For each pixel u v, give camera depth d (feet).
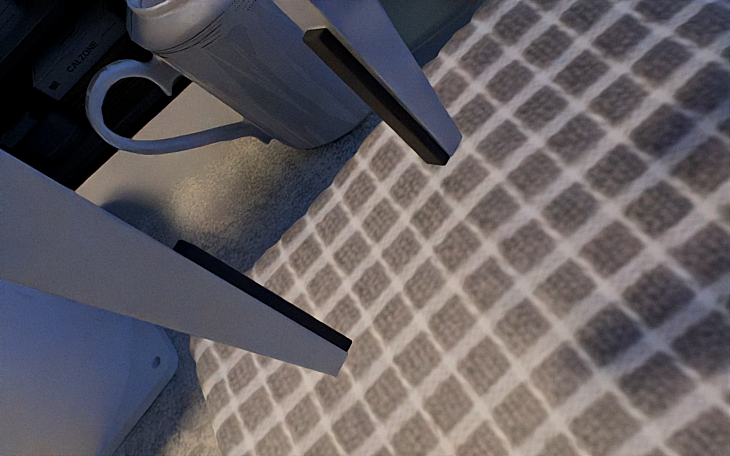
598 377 0.373
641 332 0.371
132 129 7.070
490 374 0.415
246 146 1.009
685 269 0.370
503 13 0.510
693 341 0.355
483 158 0.470
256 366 0.554
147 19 0.737
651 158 0.403
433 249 0.472
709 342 0.351
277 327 0.298
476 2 0.855
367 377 0.477
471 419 0.419
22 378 0.805
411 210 0.503
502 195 0.449
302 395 0.513
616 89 0.433
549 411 0.385
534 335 0.403
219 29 0.705
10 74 6.514
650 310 0.371
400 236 0.501
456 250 0.456
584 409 0.371
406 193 0.510
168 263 0.256
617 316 0.380
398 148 0.530
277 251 0.589
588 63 0.455
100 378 0.891
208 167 1.046
